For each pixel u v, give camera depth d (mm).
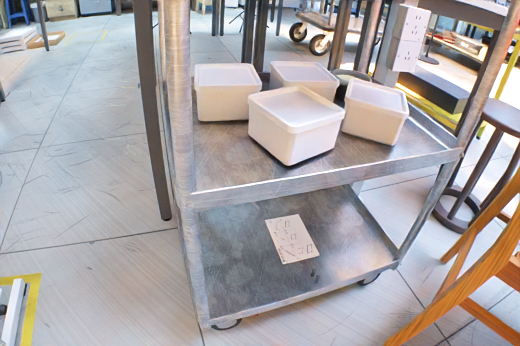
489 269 430
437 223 1037
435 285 818
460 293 481
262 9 1710
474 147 1561
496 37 982
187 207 349
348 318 727
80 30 2943
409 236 667
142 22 576
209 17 3660
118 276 753
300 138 426
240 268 690
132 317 667
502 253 408
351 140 535
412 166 477
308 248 755
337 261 730
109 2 3591
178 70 257
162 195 867
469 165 1395
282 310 736
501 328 430
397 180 1230
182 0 223
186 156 315
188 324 677
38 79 1780
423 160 479
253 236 772
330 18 2346
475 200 1110
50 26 3164
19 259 729
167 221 937
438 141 574
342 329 701
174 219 948
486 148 822
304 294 620
